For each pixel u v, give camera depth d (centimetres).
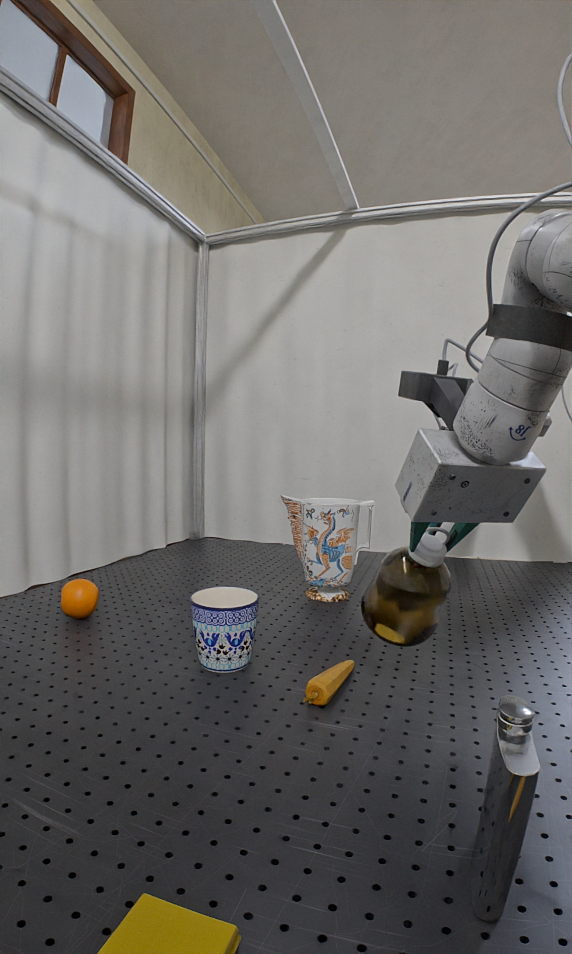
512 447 36.8
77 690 51.8
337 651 65.8
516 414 35.2
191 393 155.0
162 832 30.6
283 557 128.1
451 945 20.2
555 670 56.2
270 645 67.9
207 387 157.2
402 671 58.9
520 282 33.7
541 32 129.9
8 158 79.5
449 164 230.3
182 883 25.8
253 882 26.2
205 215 222.6
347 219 134.7
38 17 109.7
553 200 112.3
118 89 150.2
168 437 143.0
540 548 120.4
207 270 153.8
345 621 78.3
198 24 141.4
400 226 132.5
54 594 88.5
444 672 58.1
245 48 155.0
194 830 31.0
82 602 73.4
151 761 39.5
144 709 48.7
